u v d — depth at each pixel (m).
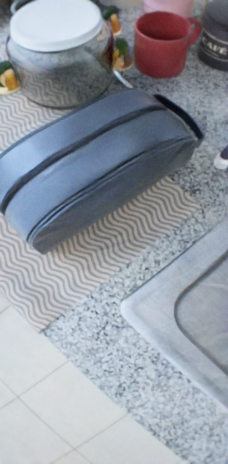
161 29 0.536
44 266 0.496
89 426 1.249
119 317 0.478
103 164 0.376
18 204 0.383
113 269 0.493
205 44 0.531
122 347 0.468
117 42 0.517
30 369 1.309
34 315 0.476
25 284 0.488
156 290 0.483
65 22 0.411
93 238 0.504
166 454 1.210
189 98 0.558
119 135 0.382
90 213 0.407
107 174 0.378
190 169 0.527
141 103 0.400
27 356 1.322
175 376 0.456
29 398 1.280
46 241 0.421
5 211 0.407
